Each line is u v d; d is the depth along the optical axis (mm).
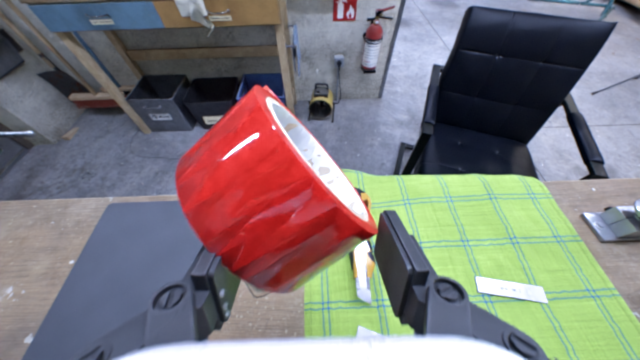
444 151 1031
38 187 1506
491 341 67
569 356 274
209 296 81
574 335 287
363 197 383
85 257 349
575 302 308
